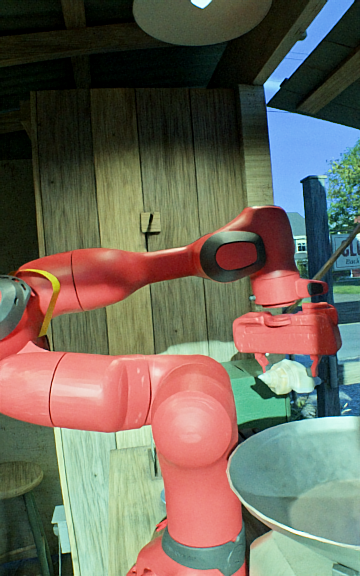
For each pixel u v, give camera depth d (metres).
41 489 1.887
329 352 0.666
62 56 1.323
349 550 0.248
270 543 0.406
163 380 0.561
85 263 0.641
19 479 1.553
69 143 1.179
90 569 1.189
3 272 1.859
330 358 2.249
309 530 0.352
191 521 0.510
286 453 0.459
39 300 0.626
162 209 1.226
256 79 1.206
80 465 1.186
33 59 1.300
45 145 1.168
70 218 1.180
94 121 1.191
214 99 1.253
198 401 0.443
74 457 1.183
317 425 0.489
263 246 0.669
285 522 0.361
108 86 1.843
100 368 0.538
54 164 1.172
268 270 0.681
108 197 1.198
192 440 0.431
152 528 0.777
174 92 1.231
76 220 1.183
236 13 0.868
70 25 1.282
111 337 1.200
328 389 2.282
